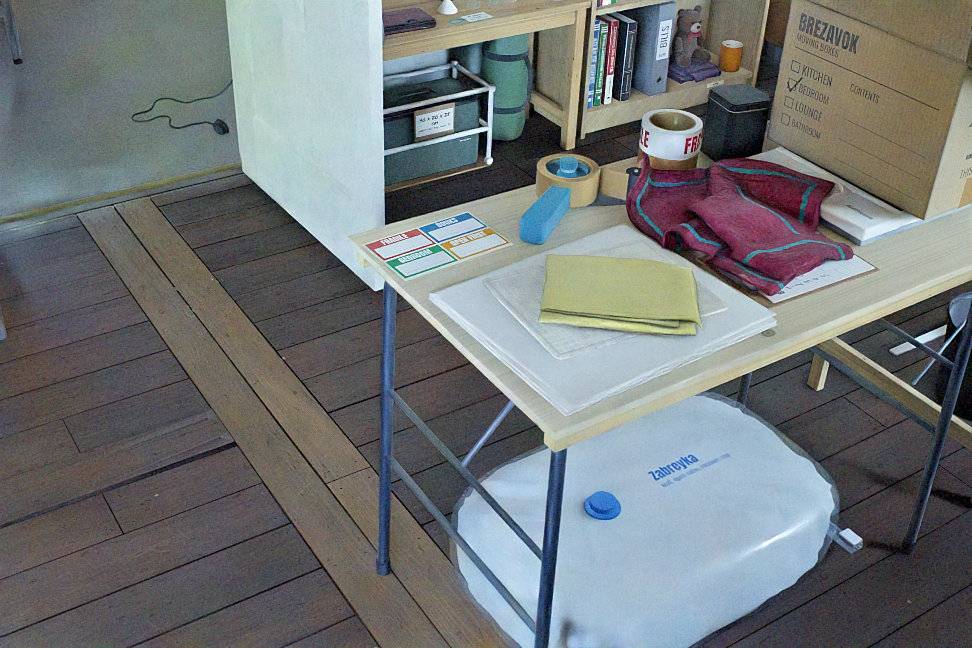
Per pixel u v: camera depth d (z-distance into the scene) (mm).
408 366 2763
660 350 1551
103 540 2253
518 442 2545
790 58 1943
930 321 3010
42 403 2595
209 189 3466
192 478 2409
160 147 3689
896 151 1817
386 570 2197
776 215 1832
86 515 2307
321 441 2523
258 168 3419
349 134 2846
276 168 3303
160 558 2219
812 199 1864
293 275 3082
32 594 2131
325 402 2637
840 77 1867
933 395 2743
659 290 1644
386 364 1912
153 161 3606
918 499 2224
